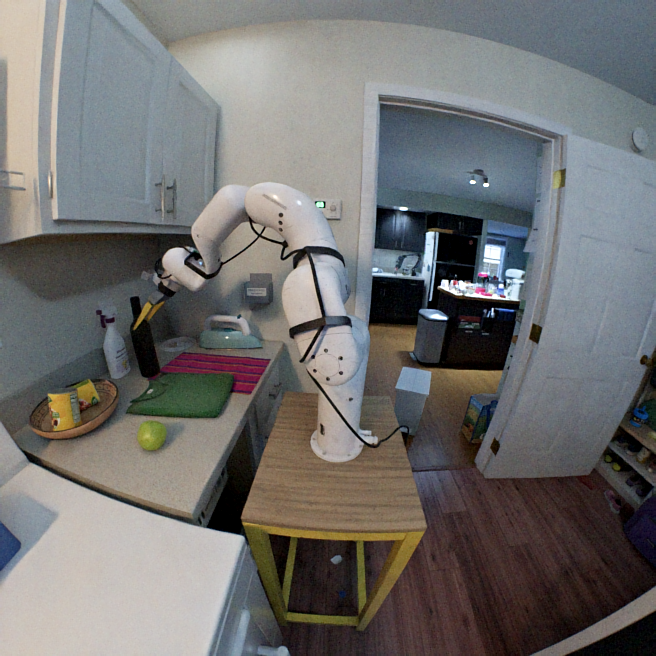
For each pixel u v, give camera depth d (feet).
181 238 3.498
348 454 1.778
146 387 2.388
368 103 2.730
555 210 3.010
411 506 1.354
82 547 0.802
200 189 2.804
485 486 4.372
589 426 3.731
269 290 3.496
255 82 2.709
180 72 1.821
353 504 1.385
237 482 3.113
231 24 2.309
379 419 2.230
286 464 1.689
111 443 1.566
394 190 12.928
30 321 1.606
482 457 4.755
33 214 1.008
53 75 0.795
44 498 0.965
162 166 2.015
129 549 0.877
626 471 3.626
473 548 3.147
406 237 14.626
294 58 2.570
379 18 2.241
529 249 4.873
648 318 2.903
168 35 2.288
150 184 1.908
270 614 1.504
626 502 3.142
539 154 4.287
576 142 2.444
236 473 3.048
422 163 8.370
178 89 1.890
